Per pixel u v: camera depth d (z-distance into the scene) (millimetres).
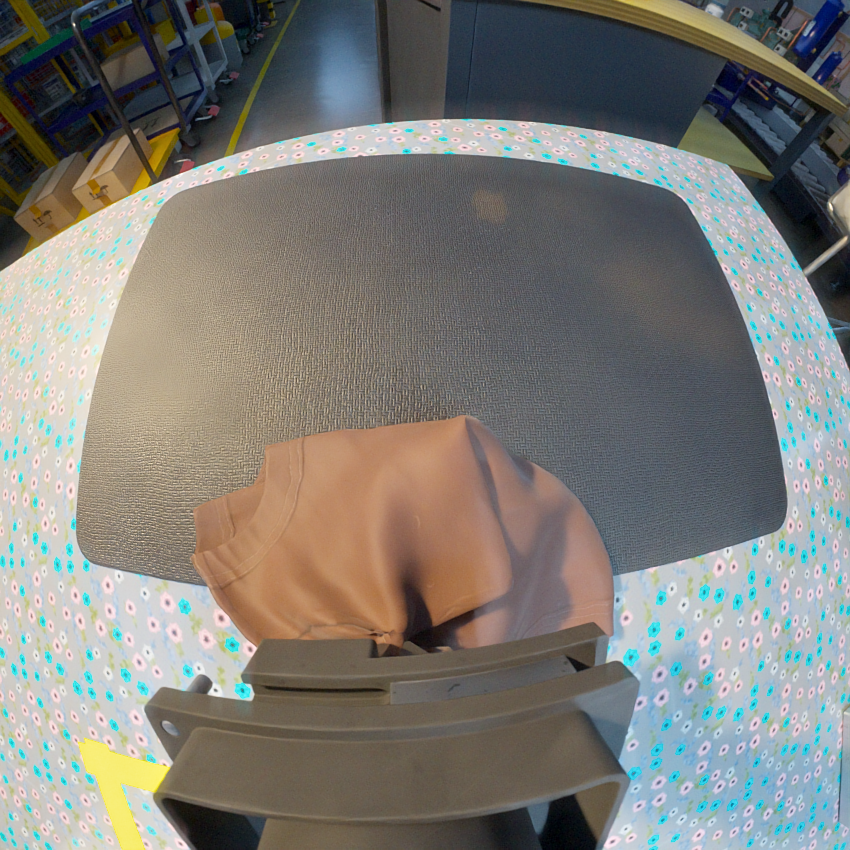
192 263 249
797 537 193
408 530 148
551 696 54
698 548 193
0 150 1319
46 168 1436
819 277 1311
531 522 159
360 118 1441
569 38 326
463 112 462
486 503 151
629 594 188
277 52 1900
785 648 167
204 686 64
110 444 206
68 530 188
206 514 190
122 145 938
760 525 196
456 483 151
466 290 240
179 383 219
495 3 272
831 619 169
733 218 293
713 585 186
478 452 161
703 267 260
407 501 152
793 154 522
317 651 77
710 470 207
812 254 1373
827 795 112
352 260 246
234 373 221
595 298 242
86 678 156
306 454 197
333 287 239
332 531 163
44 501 192
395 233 254
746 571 188
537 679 63
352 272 243
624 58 353
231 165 290
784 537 193
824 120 387
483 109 462
